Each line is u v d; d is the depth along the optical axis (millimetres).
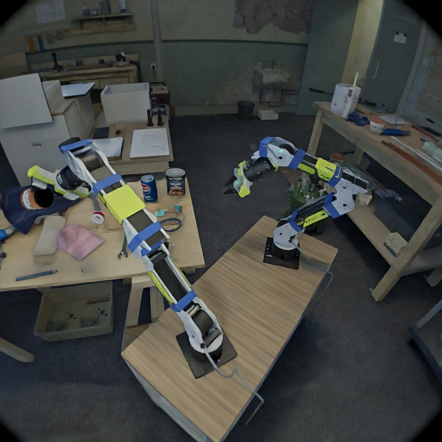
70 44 3287
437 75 2431
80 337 1412
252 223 2228
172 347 762
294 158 760
